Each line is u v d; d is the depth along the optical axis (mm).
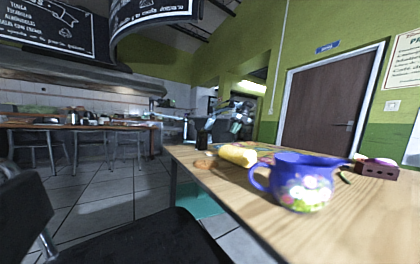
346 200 267
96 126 1672
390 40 1091
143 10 1323
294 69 1758
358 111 1303
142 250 355
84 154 1946
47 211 284
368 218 215
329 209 234
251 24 2371
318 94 1583
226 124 1995
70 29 2019
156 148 2490
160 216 486
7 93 2757
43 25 1878
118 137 2135
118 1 1487
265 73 3336
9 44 2670
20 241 210
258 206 232
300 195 196
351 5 1285
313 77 1627
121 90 3772
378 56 1157
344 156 1390
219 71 3249
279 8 1914
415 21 995
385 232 187
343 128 1396
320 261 142
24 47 2574
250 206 231
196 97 4433
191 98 4794
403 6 1039
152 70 4111
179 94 4689
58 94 3143
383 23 1121
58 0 1909
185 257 343
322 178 192
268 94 2074
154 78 4174
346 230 187
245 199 252
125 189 1265
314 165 250
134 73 3871
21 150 1621
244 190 286
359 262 143
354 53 1298
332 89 1472
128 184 1364
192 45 4166
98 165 1854
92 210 959
